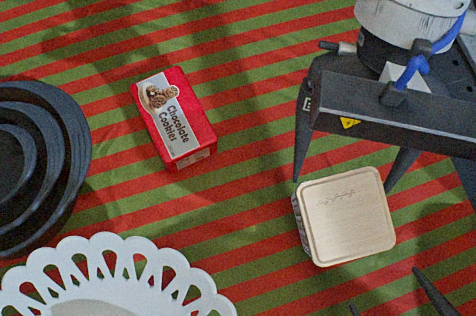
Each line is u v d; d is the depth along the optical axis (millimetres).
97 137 694
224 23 766
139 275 629
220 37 757
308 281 634
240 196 671
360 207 432
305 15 777
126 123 702
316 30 768
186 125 651
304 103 384
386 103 290
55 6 771
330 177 439
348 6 787
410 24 302
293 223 660
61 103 645
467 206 676
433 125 291
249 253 645
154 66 736
